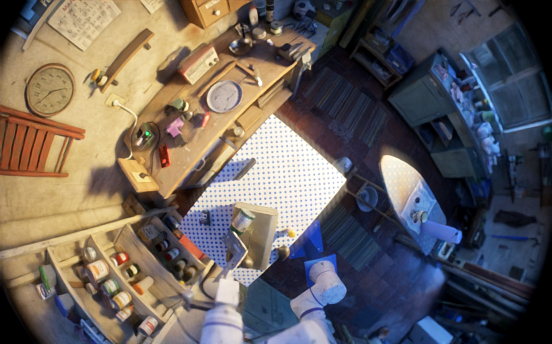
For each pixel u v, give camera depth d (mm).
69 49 238
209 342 209
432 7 621
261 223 741
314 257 1188
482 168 918
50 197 457
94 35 299
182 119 835
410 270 1667
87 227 766
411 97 1375
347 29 1561
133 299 539
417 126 1681
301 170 925
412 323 1581
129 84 671
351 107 1794
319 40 1303
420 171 1755
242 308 1007
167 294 858
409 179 869
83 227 729
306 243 1495
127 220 918
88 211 867
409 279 1656
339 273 1681
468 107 868
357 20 1345
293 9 1094
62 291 236
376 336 1586
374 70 1710
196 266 1232
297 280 1678
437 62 916
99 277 465
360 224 1717
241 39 887
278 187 920
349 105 1795
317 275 927
